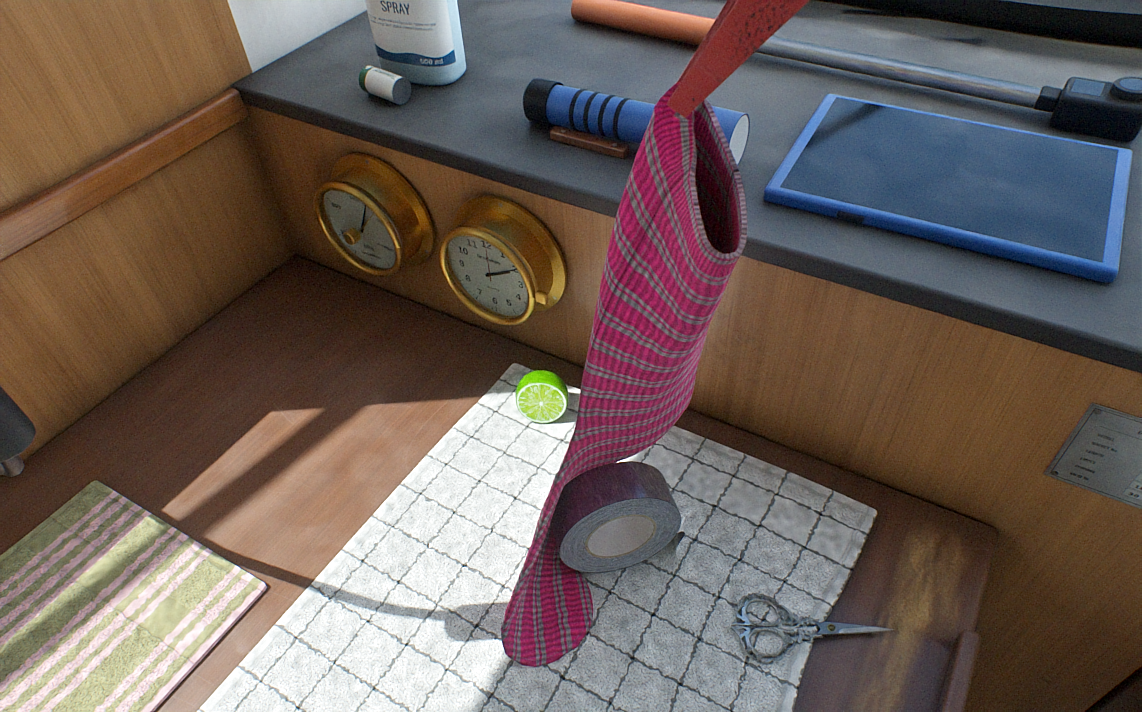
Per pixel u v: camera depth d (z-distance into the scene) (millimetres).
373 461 737
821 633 597
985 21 836
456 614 621
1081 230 569
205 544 680
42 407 755
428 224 785
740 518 674
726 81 776
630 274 404
